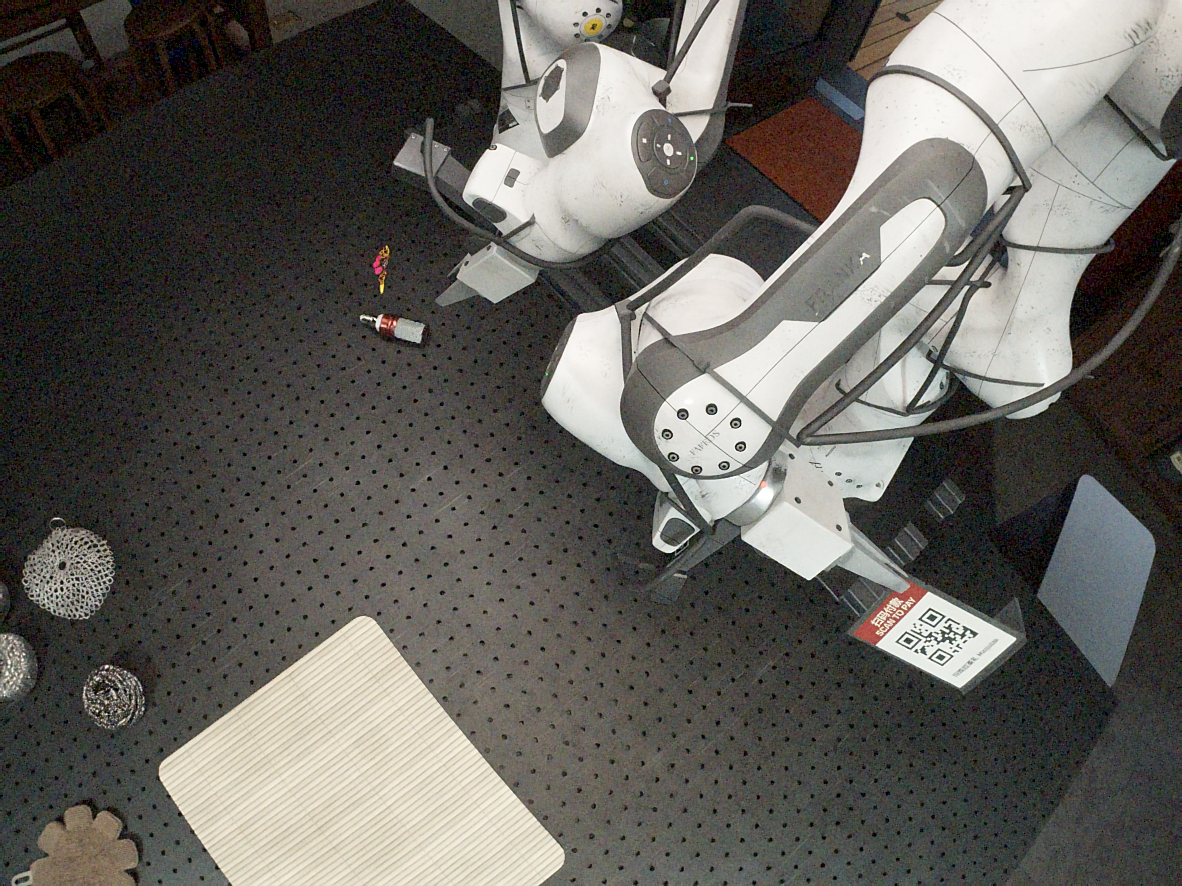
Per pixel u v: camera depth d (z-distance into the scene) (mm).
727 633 867
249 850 681
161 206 1031
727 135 2522
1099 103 416
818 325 375
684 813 770
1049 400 587
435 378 961
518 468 923
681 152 539
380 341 974
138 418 879
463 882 705
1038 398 392
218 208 1040
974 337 595
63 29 2229
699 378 396
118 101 2292
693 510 510
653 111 524
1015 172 353
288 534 847
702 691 833
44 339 906
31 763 672
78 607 746
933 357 718
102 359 907
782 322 377
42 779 667
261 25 2215
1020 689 876
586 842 744
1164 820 1642
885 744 828
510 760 774
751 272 495
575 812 757
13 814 645
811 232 399
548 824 748
